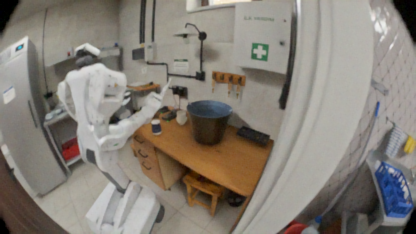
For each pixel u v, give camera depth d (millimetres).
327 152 288
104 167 589
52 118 984
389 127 339
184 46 1187
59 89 473
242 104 1101
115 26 1691
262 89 956
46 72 960
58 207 793
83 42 1344
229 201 1315
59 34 899
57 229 362
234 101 1133
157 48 1395
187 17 1032
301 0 185
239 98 1096
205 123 855
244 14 663
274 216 490
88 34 1352
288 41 599
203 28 1005
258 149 935
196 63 1193
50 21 620
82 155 586
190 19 1027
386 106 338
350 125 225
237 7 661
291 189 399
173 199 1329
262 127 1072
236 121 1196
